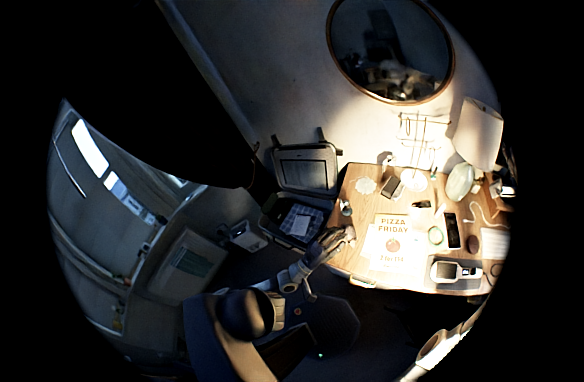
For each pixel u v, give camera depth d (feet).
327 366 0.965
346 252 1.235
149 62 0.861
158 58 0.912
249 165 3.021
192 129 1.845
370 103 1.269
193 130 1.863
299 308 2.022
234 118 3.010
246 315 0.497
